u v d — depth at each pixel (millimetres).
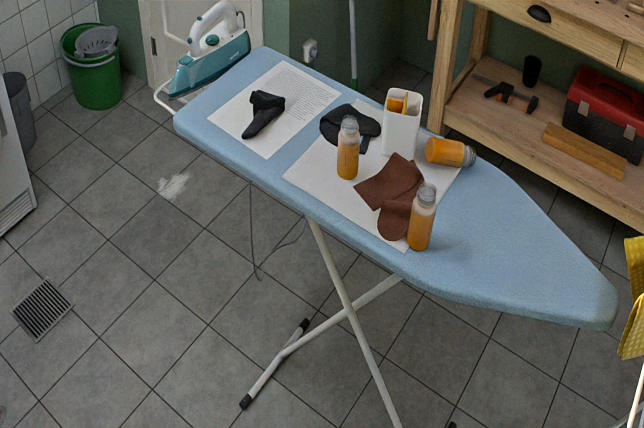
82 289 2317
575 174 2451
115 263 2409
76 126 2965
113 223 2549
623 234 2601
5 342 2138
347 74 2971
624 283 2417
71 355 2123
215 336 2210
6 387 2018
